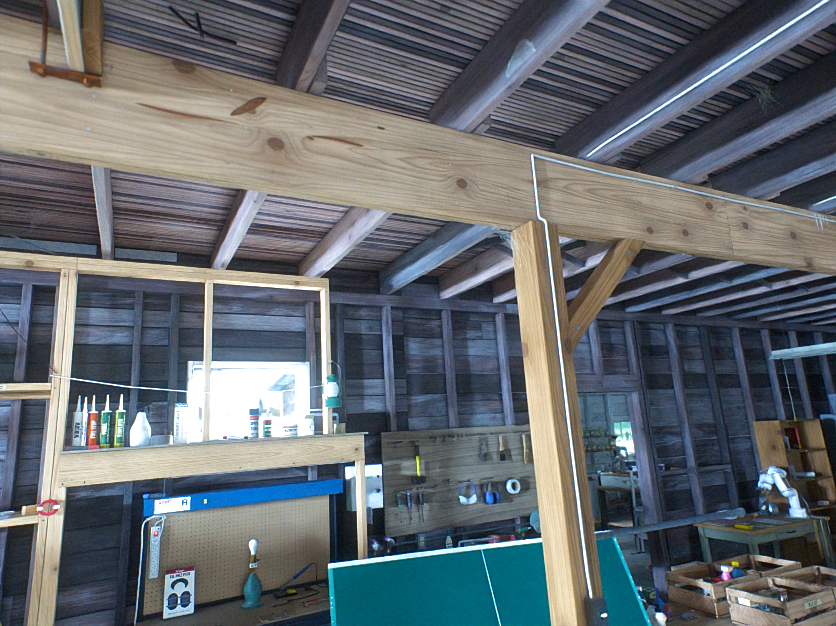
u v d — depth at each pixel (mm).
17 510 3347
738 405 6756
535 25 1797
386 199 1954
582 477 2053
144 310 3886
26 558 3321
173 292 3906
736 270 5085
